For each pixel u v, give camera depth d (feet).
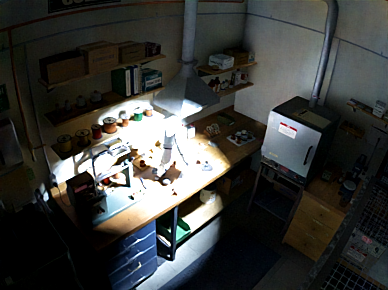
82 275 7.997
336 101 8.308
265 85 10.058
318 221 7.987
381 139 7.566
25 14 4.321
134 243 6.389
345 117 8.287
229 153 8.918
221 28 8.724
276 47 9.055
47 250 6.600
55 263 5.403
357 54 7.098
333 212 7.473
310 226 8.282
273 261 8.885
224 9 8.361
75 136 6.590
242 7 8.927
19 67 4.832
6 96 4.887
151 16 6.618
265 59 9.581
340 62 7.641
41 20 4.524
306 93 9.002
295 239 8.941
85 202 5.861
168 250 9.121
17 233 6.067
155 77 6.843
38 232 6.574
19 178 5.979
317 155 7.775
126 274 7.026
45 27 4.819
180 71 7.526
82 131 6.243
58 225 7.578
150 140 8.878
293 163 8.137
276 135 8.192
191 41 6.978
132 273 7.225
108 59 5.559
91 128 6.372
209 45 8.728
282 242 9.527
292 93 9.396
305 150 7.663
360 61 7.125
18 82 4.975
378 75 6.863
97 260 6.368
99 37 5.905
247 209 10.868
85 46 5.448
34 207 6.375
